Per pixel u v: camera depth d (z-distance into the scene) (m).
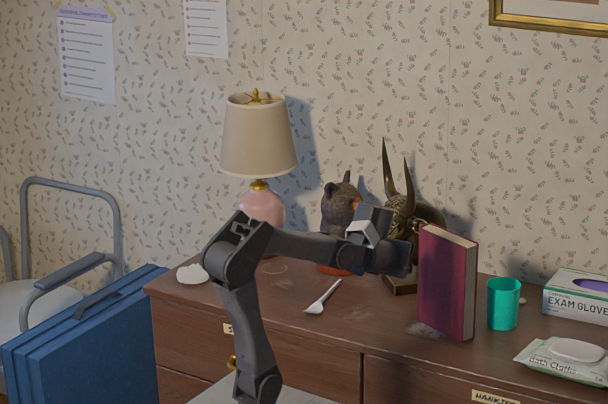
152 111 2.995
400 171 2.626
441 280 2.253
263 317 2.386
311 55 2.656
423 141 2.564
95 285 3.355
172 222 3.089
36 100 3.235
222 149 2.613
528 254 2.508
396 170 2.631
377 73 2.572
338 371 2.323
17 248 3.508
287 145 2.589
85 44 3.051
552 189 2.423
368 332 2.307
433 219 2.450
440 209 2.599
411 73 2.523
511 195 2.484
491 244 2.554
